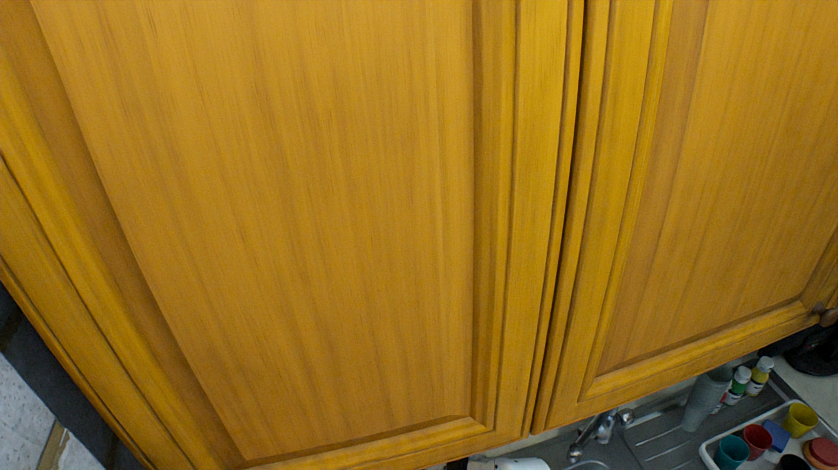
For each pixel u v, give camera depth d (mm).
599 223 357
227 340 329
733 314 506
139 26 208
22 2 188
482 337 401
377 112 267
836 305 592
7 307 387
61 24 196
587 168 327
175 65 223
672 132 336
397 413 426
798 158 389
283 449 416
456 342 398
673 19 288
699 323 491
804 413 961
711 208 390
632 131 317
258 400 371
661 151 346
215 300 308
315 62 243
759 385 1044
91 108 221
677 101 322
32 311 272
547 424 511
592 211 348
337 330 350
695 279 441
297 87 248
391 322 359
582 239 366
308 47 237
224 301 310
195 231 277
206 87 234
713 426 1021
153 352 328
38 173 231
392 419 429
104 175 242
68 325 284
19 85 210
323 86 251
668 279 427
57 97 216
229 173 263
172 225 270
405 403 420
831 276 536
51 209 243
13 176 225
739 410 1046
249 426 386
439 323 374
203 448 394
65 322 282
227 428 382
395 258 327
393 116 271
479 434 482
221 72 232
